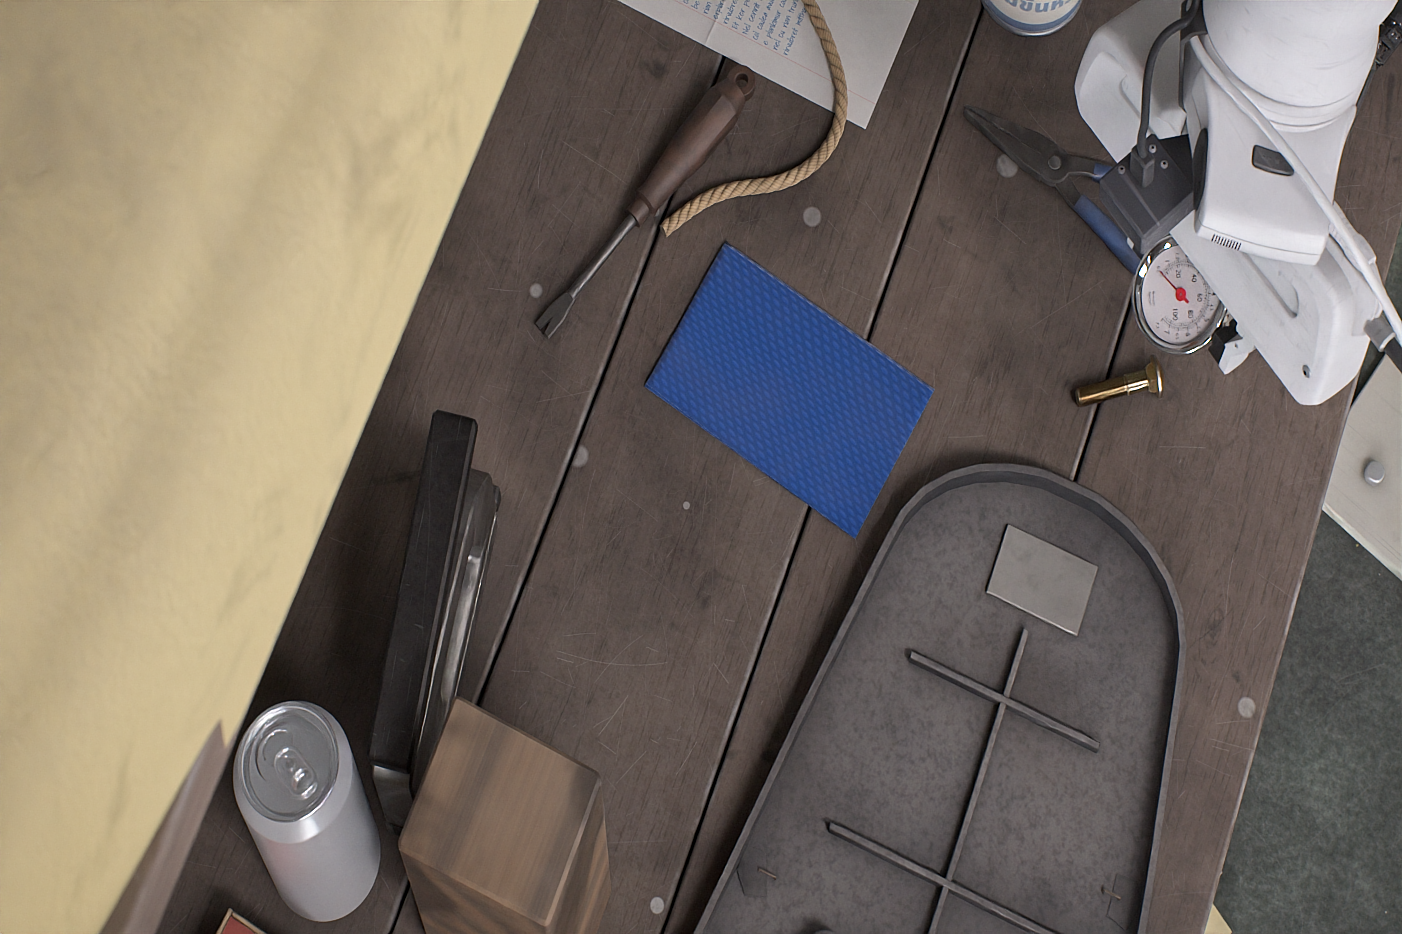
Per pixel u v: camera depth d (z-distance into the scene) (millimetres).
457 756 1355
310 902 1469
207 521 558
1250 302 1341
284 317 572
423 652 1429
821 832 1520
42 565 537
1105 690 1547
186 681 562
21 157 556
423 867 1346
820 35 1695
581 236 1655
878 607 1566
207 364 560
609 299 1641
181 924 1511
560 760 1353
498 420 1614
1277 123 1247
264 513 576
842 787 1529
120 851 562
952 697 1547
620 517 1592
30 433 539
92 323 549
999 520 1584
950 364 1624
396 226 605
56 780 535
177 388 557
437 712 1487
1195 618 1568
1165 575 1555
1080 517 1584
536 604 1574
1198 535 1585
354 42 588
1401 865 2337
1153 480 1597
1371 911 2324
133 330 553
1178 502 1592
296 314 575
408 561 1438
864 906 1505
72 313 548
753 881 1510
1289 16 1200
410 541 1440
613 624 1569
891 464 1600
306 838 1378
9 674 533
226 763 1542
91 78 564
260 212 572
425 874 1356
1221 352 1395
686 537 1587
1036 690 1548
